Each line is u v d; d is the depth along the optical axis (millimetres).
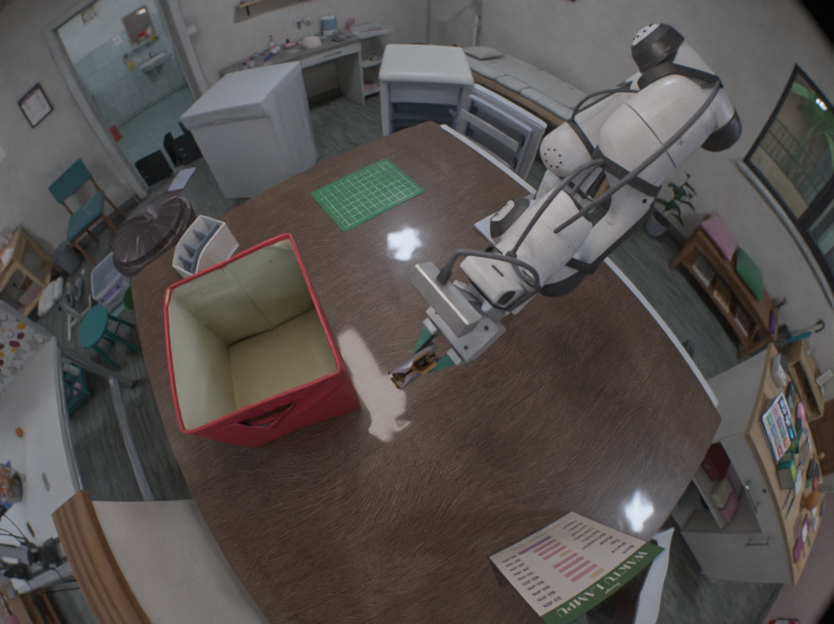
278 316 735
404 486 618
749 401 694
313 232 904
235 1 1512
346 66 2547
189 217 1325
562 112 1703
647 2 907
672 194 1865
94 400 1583
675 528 1158
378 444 657
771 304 1294
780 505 416
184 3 1258
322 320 467
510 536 559
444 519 585
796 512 357
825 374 755
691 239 1855
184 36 1511
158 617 296
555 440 643
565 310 780
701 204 1653
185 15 1359
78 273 2081
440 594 511
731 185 1306
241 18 1687
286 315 744
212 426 410
